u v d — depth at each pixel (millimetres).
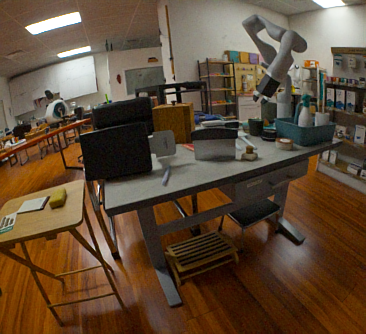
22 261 621
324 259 955
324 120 789
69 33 3501
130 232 1478
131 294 953
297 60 3783
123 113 1383
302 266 963
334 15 2251
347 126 1714
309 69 3496
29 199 731
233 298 878
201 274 1065
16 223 558
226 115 3632
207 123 1086
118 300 831
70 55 5535
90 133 605
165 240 1373
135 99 1410
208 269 1072
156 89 1866
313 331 567
